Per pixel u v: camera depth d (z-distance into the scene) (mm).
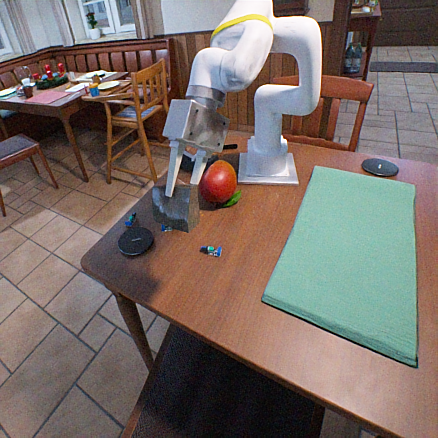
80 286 1532
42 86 2562
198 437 579
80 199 2247
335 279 563
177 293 609
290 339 488
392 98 2851
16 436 977
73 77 2521
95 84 2042
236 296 579
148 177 2051
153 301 602
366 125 2476
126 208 2054
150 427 613
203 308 569
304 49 607
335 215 709
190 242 728
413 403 374
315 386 421
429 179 762
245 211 791
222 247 696
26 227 2052
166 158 2577
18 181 2672
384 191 738
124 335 1260
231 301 571
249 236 711
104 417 997
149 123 2828
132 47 2976
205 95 512
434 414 357
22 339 1313
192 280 630
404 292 511
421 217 658
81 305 1429
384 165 841
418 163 830
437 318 464
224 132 565
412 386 392
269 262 635
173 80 2826
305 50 607
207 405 628
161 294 613
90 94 2134
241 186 890
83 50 3419
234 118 2761
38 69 3670
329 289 546
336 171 828
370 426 370
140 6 2627
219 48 565
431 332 448
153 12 2682
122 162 2653
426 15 4045
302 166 923
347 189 780
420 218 656
